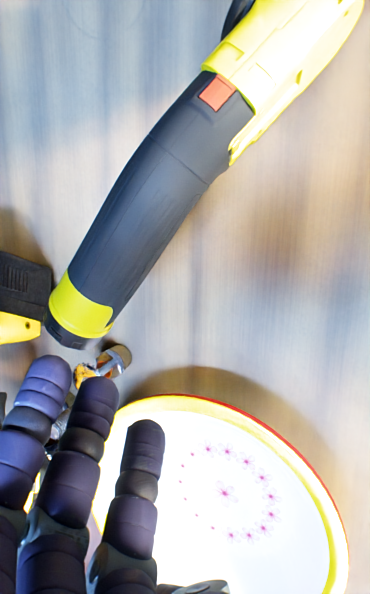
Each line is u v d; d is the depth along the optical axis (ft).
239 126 0.933
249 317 1.413
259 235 1.333
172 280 1.480
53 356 0.634
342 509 1.469
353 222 1.228
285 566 1.534
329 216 1.247
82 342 1.132
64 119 1.471
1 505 0.533
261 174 1.285
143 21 1.295
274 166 1.266
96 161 1.468
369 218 1.211
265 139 1.256
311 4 0.914
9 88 1.517
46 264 1.654
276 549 1.576
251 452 1.516
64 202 1.555
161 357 1.575
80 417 0.647
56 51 1.419
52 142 1.510
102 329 1.126
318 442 1.438
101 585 0.556
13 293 1.499
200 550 1.685
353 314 1.293
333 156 1.204
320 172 1.226
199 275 1.439
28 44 1.449
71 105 1.449
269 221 1.312
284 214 1.291
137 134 1.392
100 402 0.662
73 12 1.365
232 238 1.367
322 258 1.284
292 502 1.505
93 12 1.342
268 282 1.361
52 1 1.381
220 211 1.358
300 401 1.424
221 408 1.343
